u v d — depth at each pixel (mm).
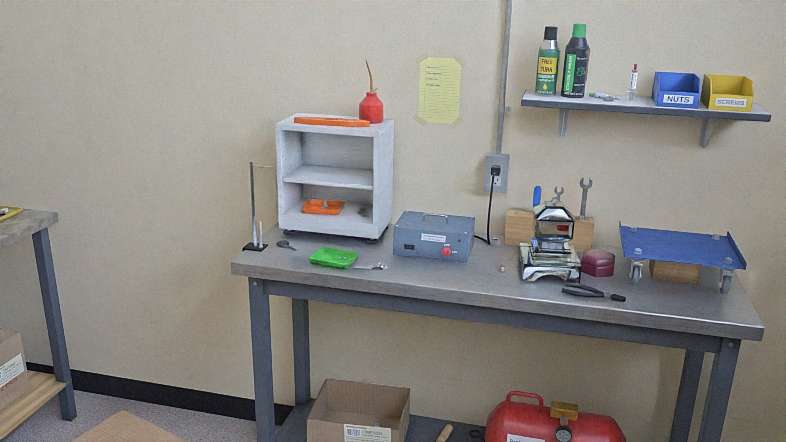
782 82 1937
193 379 2780
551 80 1981
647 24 1971
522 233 2142
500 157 2149
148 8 2312
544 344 2367
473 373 2469
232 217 2495
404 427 2343
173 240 2587
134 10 2326
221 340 2684
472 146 2204
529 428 2125
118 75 2419
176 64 2354
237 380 2729
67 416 2738
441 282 1899
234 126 2377
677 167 2077
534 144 2156
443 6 2086
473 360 2452
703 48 1957
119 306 2748
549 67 1967
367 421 2446
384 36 2157
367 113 2107
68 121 2527
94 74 2440
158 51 2354
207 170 2457
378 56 2182
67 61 2448
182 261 2608
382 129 2054
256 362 2136
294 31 2220
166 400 2844
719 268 2025
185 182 2494
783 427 2262
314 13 2186
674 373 2291
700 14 1931
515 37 2066
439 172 2258
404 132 2242
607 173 2132
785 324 2153
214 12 2262
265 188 2426
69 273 2754
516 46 2074
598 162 2127
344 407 2489
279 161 2125
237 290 2592
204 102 2375
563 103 1929
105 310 2772
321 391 2400
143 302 2714
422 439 2372
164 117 2430
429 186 2281
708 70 1972
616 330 1834
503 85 2100
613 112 2070
